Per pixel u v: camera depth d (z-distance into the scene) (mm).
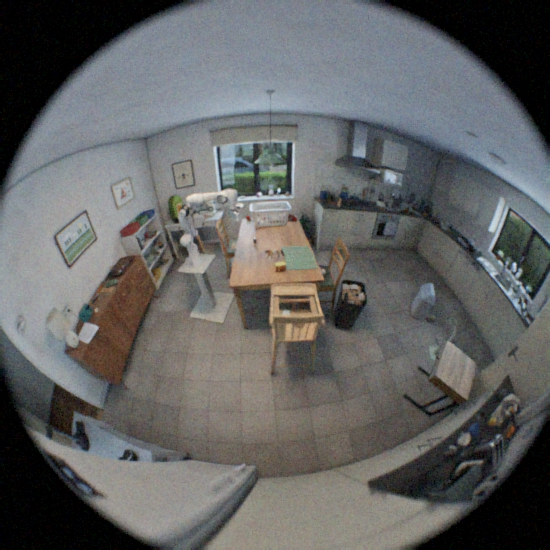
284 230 2501
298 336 1435
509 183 1002
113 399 1210
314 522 199
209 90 872
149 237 2505
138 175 2122
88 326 1071
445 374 1036
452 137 1050
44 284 626
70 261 1008
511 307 1185
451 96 318
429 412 1210
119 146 1422
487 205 1580
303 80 822
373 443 1125
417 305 2137
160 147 2212
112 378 1155
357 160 2558
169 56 228
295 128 2390
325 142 2600
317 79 777
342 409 1442
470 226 2301
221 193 1363
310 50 376
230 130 2294
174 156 2409
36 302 498
